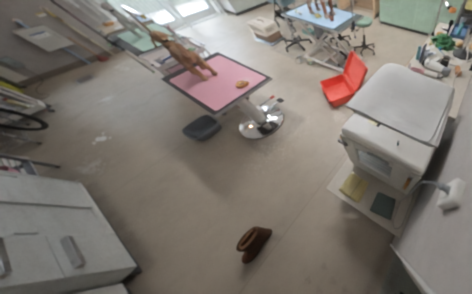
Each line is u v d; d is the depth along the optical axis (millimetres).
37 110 2046
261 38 3166
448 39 1679
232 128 2016
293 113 2163
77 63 2672
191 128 1923
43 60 2444
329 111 2188
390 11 3362
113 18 2867
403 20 3364
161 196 1557
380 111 880
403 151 758
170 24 3239
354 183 1188
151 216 1460
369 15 3965
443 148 1050
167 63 1509
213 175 1677
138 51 1606
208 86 1405
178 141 1904
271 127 1987
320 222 1444
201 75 1397
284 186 1620
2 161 1598
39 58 2416
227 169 1715
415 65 1477
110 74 2599
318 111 2187
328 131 2003
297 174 1691
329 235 1389
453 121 1184
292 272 1251
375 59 2896
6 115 1979
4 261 818
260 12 4013
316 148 1866
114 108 2187
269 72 2659
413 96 930
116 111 2157
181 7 3269
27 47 2320
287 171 1708
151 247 1332
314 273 1249
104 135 1942
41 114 2118
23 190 1195
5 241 908
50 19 2371
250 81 1447
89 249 1114
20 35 2211
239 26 3577
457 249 316
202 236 1378
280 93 2379
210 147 1862
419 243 581
